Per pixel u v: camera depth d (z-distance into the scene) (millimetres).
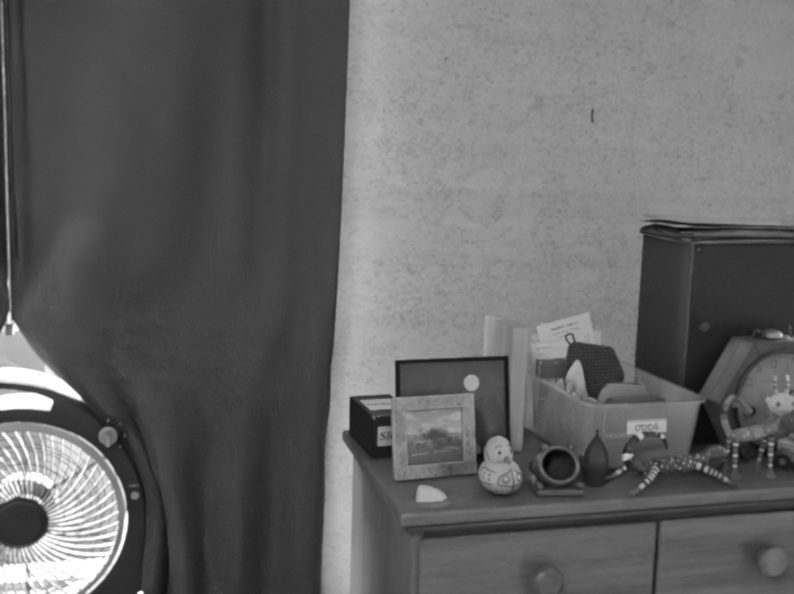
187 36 1612
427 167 1858
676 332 1695
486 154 1885
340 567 1935
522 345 1597
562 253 1957
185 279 1706
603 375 1745
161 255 1664
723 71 1989
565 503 1397
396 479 1458
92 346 1676
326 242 1733
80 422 1669
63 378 1672
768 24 1999
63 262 1655
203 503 1755
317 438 1774
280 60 1696
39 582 1694
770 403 1523
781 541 1523
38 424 1657
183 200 1664
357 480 1705
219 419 1750
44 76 1617
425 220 1873
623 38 1922
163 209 1647
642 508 1430
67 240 1656
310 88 1715
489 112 1874
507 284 1937
